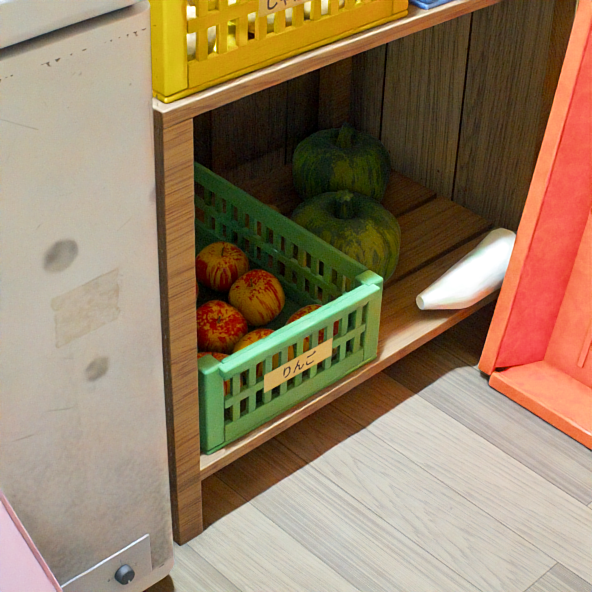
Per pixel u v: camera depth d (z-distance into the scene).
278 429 1.687
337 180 2.054
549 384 1.927
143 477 1.416
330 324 1.678
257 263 1.931
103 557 1.431
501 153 2.075
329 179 2.057
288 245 1.851
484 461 1.809
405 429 1.863
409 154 2.249
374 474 1.781
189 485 1.598
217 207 1.959
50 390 1.236
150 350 1.321
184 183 1.329
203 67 1.282
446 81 2.103
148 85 1.146
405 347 1.831
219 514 1.705
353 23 1.421
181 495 1.595
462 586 1.605
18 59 1.017
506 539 1.678
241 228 1.928
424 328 1.866
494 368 1.942
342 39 1.420
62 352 1.224
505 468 1.797
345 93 2.253
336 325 1.752
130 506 1.423
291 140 2.310
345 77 2.231
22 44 1.034
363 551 1.655
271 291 1.815
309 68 1.387
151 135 1.182
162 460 1.429
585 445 1.833
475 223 2.115
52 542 1.349
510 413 1.899
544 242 1.849
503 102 2.024
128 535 1.447
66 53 1.052
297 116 2.292
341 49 1.411
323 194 1.952
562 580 1.614
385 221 1.897
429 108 2.162
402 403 1.913
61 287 1.182
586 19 1.673
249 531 1.680
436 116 2.157
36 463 1.271
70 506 1.344
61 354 1.224
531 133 2.005
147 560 1.496
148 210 1.221
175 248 1.367
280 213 2.026
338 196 1.886
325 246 1.778
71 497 1.338
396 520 1.705
